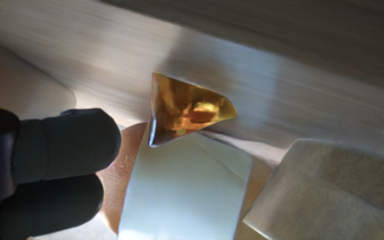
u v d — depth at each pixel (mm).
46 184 195
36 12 222
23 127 178
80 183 198
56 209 195
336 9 175
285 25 175
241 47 179
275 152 465
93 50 265
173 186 433
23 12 229
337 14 175
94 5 184
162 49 218
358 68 174
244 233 413
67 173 184
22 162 177
